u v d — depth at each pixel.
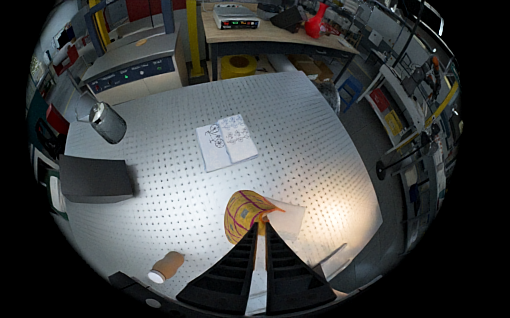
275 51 1.006
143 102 0.550
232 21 0.792
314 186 0.428
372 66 3.494
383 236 0.524
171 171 0.406
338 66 2.581
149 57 0.690
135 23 1.047
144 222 0.272
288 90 0.707
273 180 0.444
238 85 0.680
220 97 0.625
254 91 0.669
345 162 0.494
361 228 0.291
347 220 0.330
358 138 1.477
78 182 0.134
